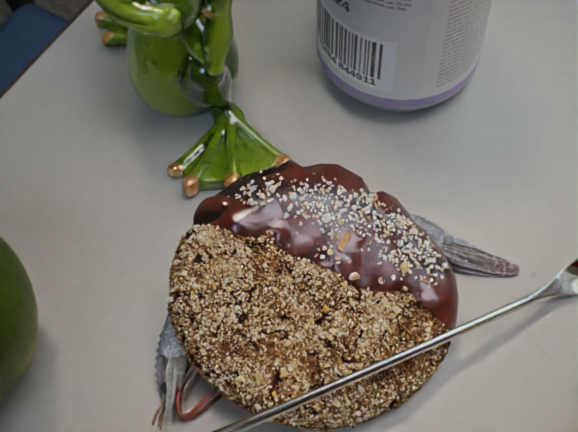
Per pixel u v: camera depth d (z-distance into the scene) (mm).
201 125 365
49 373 312
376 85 344
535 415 302
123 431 302
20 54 740
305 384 287
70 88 375
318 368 290
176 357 303
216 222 297
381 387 293
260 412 272
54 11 1407
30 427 302
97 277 331
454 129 362
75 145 361
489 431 300
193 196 348
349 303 297
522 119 364
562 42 385
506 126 362
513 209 343
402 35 318
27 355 284
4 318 268
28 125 366
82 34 391
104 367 313
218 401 307
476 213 342
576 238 336
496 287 327
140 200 347
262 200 299
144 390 309
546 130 361
